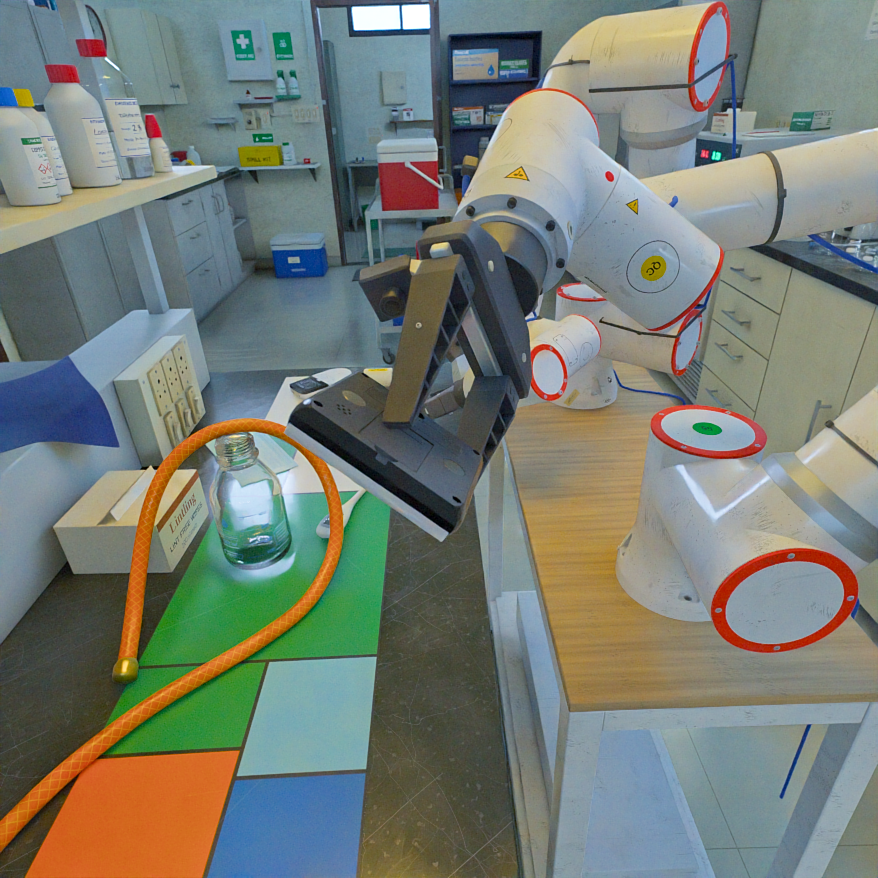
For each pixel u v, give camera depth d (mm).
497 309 329
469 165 410
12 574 692
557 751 689
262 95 5147
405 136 7338
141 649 658
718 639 669
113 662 645
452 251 304
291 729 566
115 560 757
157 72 4501
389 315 398
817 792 717
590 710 611
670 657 649
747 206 508
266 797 512
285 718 576
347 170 7503
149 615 702
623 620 696
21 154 657
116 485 809
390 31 6836
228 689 607
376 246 6607
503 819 492
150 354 1004
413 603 704
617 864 1011
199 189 4351
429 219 7302
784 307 2020
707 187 509
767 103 3304
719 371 2495
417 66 6995
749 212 510
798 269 1905
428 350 275
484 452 329
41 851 484
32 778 538
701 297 440
